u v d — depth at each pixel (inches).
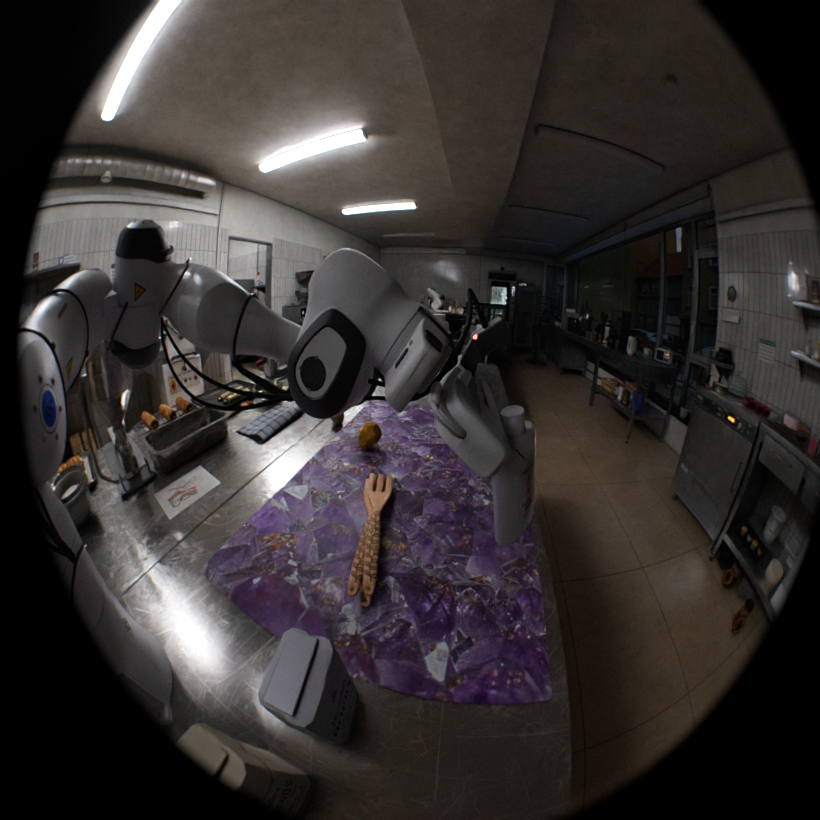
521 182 118.58
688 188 58.51
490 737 4.50
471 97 53.65
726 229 40.97
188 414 23.68
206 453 21.72
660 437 91.01
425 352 8.93
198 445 21.09
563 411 132.32
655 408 98.87
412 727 5.24
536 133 71.40
